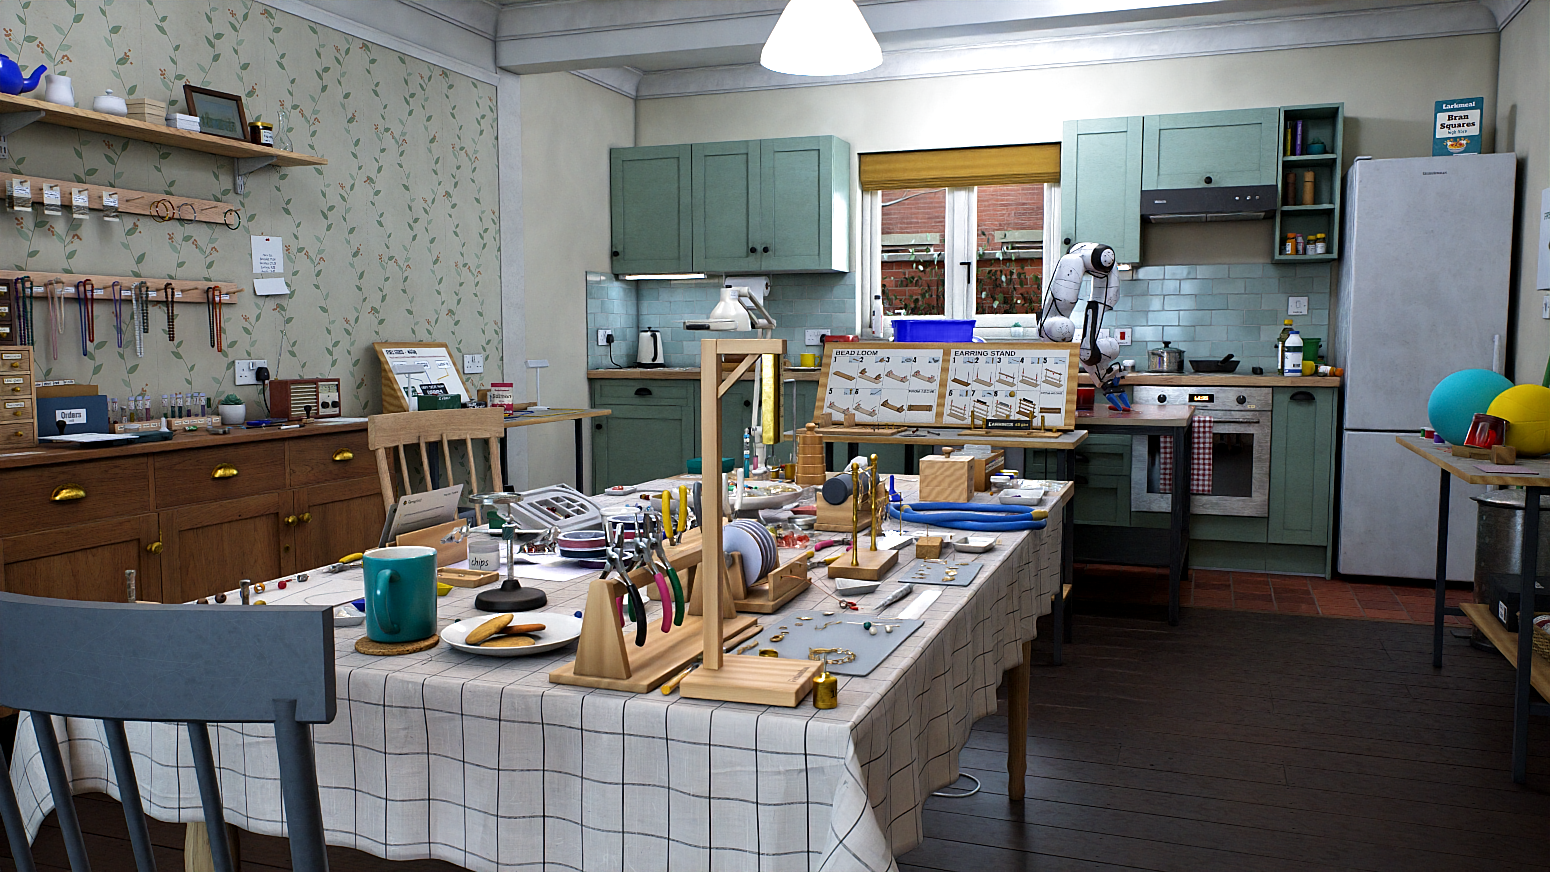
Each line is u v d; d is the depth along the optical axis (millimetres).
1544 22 4734
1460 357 5045
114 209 3604
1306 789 2883
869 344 4426
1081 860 2491
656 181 6592
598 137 6539
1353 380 5190
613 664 1160
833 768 1056
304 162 4213
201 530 3486
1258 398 5348
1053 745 3188
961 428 4178
